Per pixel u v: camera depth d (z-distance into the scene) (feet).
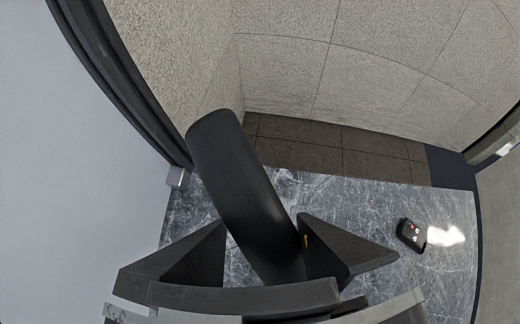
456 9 1.168
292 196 0.888
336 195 0.888
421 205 0.846
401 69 2.505
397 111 3.394
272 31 2.490
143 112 0.504
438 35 1.686
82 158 0.349
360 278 0.714
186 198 0.878
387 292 0.669
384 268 0.723
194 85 1.731
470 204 0.815
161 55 1.114
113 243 0.472
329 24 2.217
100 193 0.426
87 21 0.207
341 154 3.902
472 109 2.475
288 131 4.132
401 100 3.101
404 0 1.516
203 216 0.844
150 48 0.975
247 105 4.168
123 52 0.358
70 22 0.171
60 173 0.270
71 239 0.290
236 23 2.420
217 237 0.367
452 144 3.735
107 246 0.440
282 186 0.909
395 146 3.999
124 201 0.545
